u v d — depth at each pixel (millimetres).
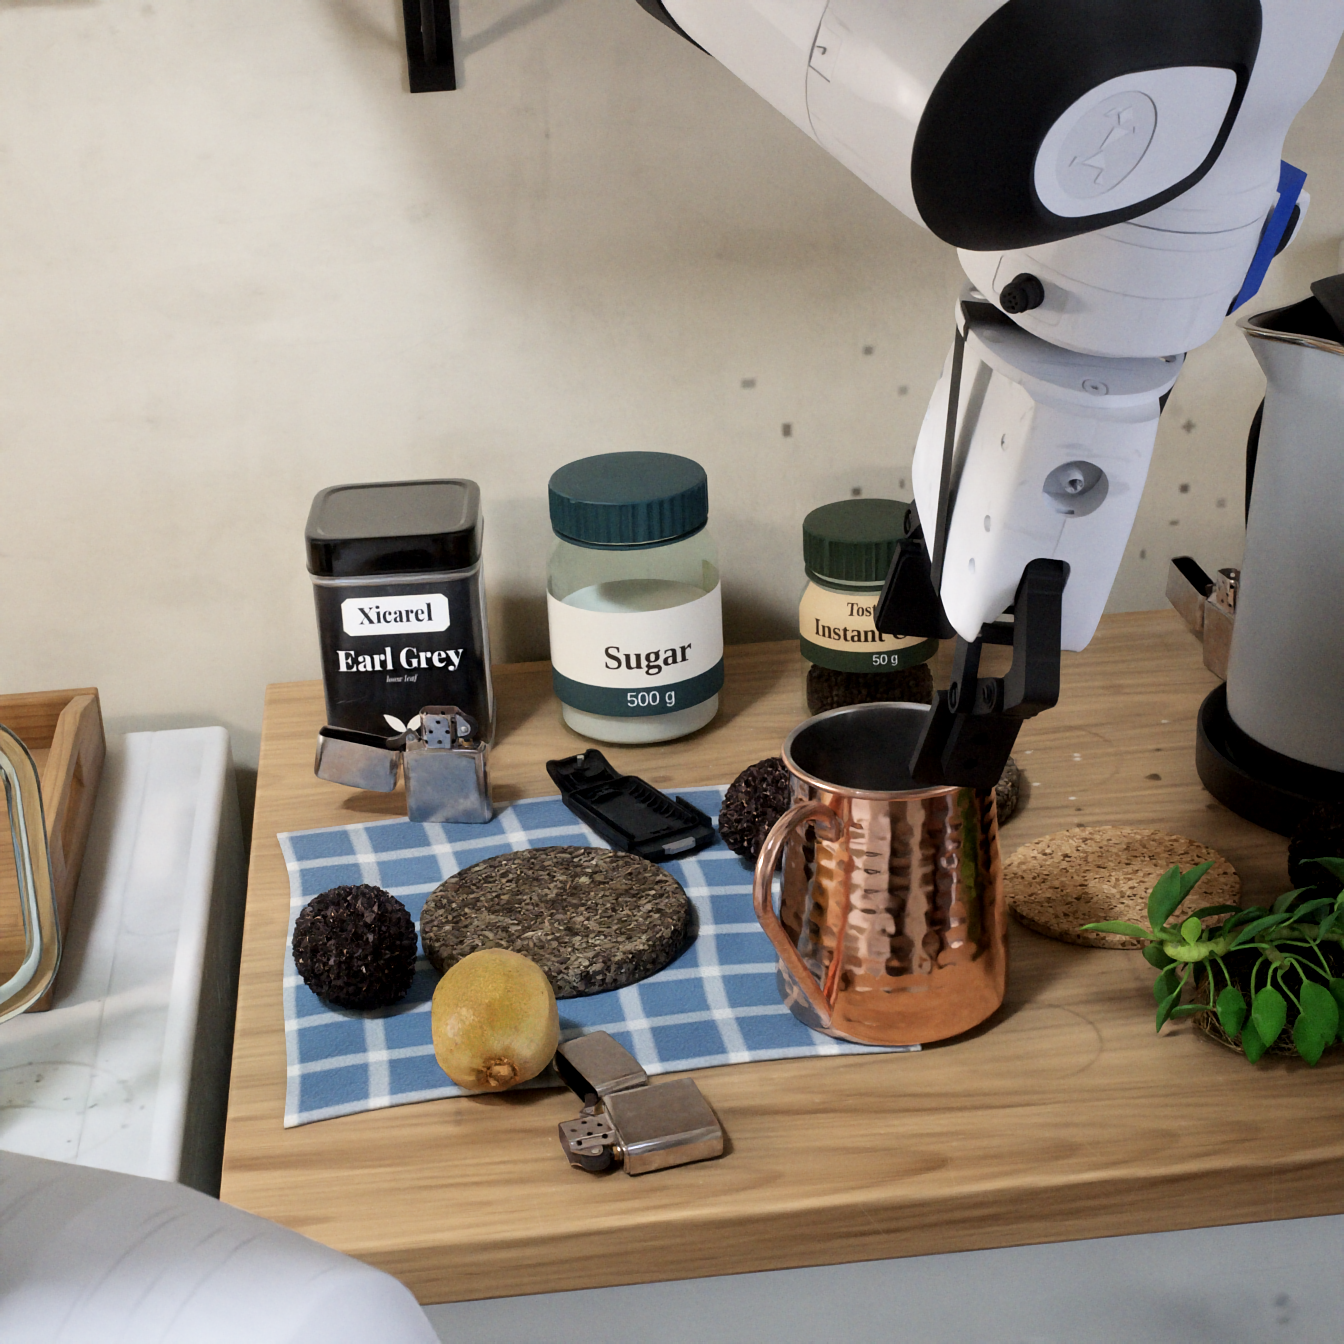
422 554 1225
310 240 1301
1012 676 871
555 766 1228
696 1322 962
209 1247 445
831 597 1249
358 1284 449
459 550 1226
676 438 1358
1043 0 682
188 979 1129
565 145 1295
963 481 879
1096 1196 933
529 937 1076
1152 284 800
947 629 995
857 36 706
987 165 699
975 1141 952
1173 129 721
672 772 1244
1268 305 1361
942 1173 935
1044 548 858
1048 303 811
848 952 996
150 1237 445
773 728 1284
